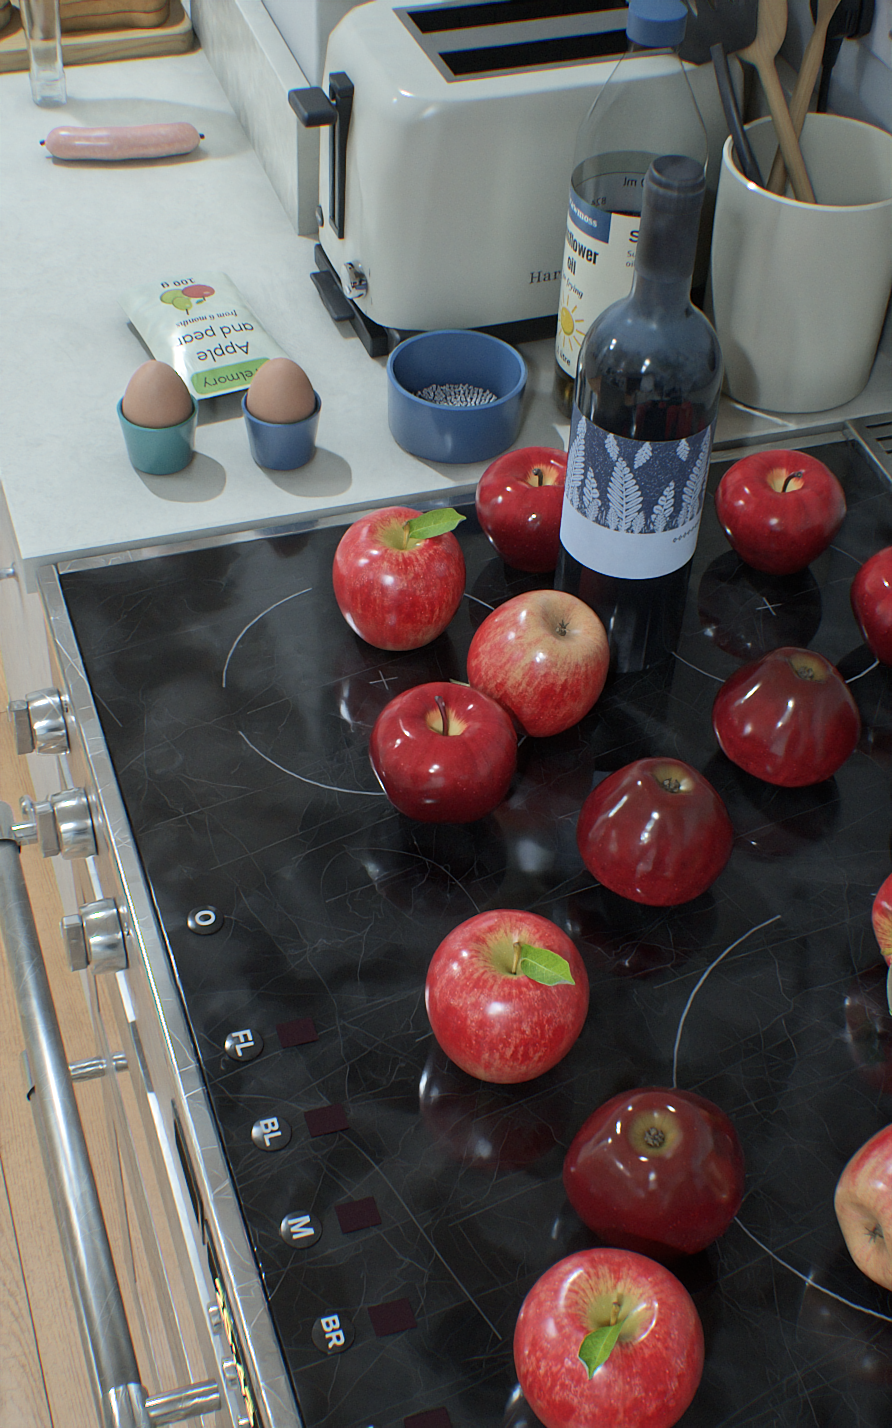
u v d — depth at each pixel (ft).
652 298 3.241
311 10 4.504
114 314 4.505
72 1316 6.015
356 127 4.164
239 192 4.913
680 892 3.234
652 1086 2.856
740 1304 2.814
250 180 4.957
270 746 3.567
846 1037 3.157
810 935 3.304
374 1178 2.936
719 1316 2.799
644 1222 2.735
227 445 4.172
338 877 3.352
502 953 2.980
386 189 4.127
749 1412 2.698
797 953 3.276
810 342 4.193
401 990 3.187
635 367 3.272
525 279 4.321
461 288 4.283
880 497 4.165
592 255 3.968
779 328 4.180
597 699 3.690
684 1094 2.809
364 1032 3.125
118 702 3.631
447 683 3.404
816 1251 2.879
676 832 3.197
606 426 3.353
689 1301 2.583
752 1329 2.787
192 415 4.017
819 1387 2.728
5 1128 6.480
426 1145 2.980
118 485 4.060
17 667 6.593
